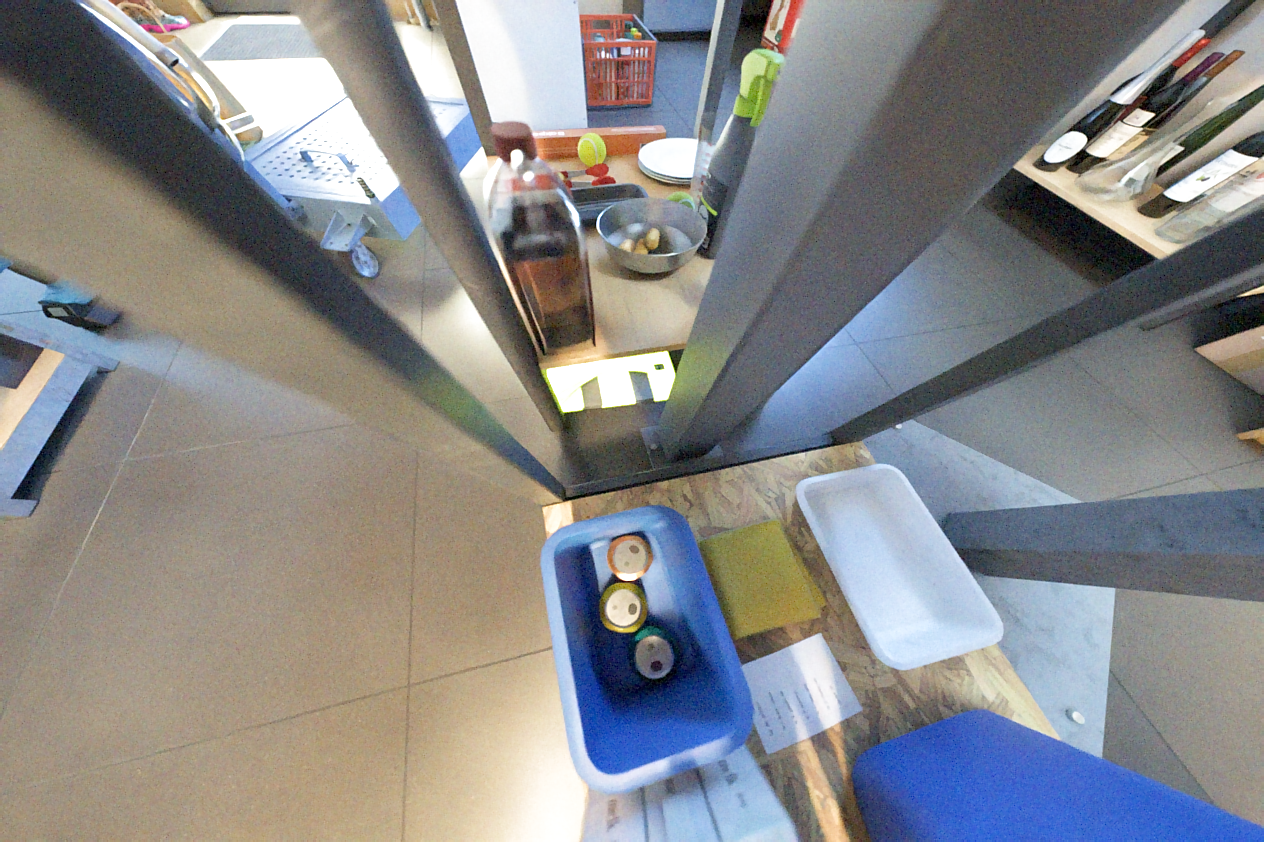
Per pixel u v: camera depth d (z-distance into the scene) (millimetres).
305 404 762
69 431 710
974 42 115
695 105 1663
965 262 1117
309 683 523
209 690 514
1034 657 566
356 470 692
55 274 72
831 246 194
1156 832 250
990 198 1328
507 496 677
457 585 596
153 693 510
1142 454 781
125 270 74
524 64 1264
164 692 511
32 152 54
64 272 72
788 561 490
